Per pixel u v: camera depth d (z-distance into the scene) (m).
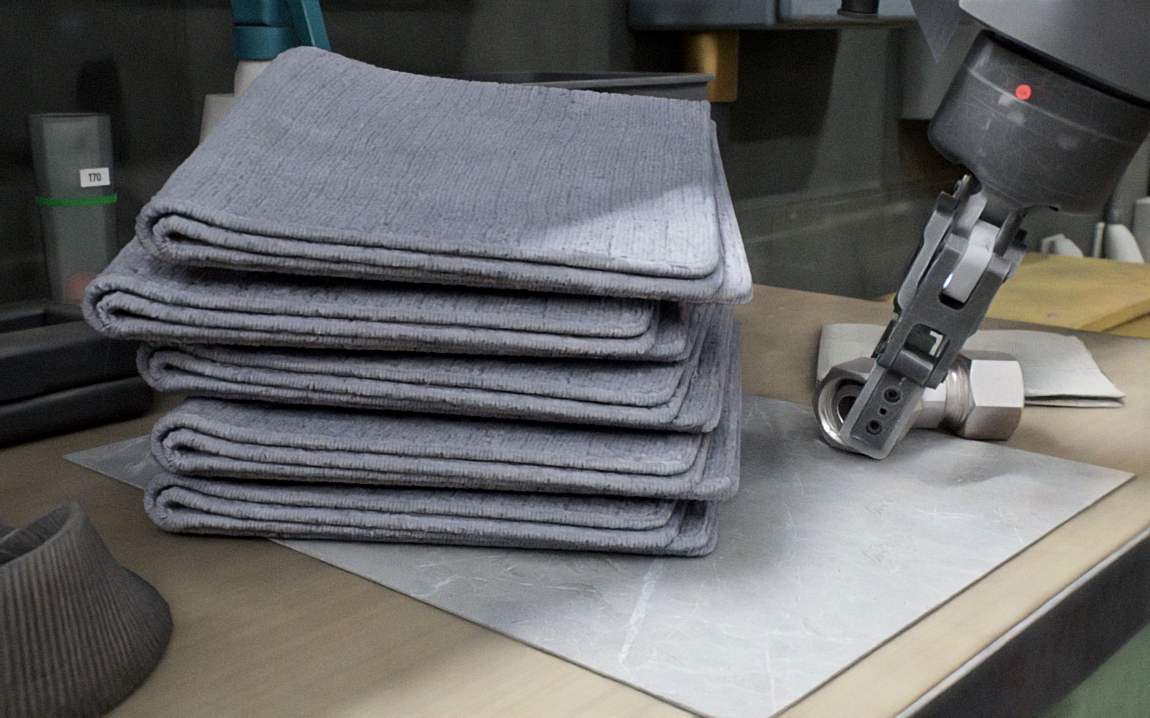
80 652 0.354
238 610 0.424
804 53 1.365
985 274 0.491
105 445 0.590
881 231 1.544
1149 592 0.499
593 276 0.430
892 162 1.538
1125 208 2.113
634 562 0.455
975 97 0.514
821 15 1.068
